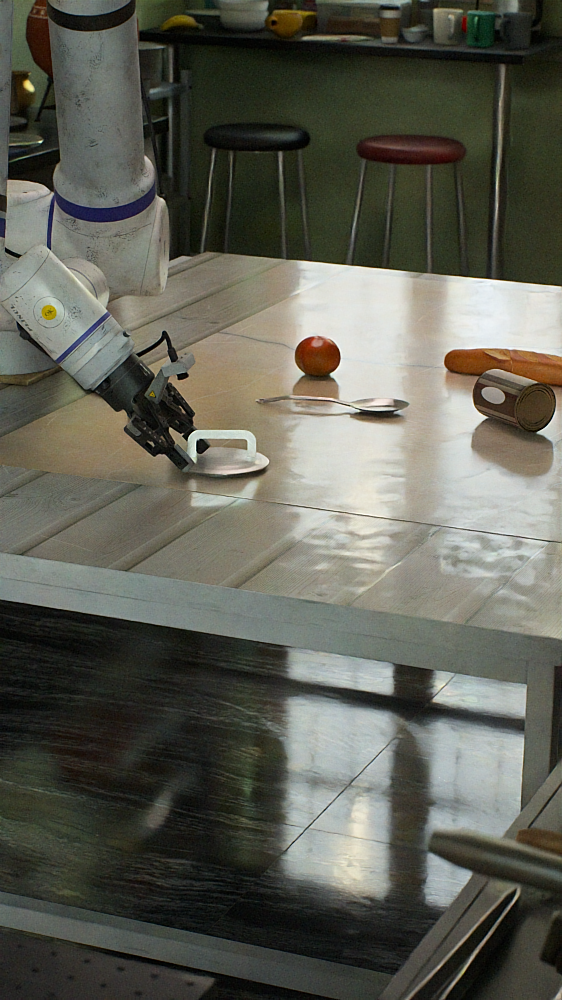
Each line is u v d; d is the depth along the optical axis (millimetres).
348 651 2802
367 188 7520
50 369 3813
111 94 3539
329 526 3070
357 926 3524
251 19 7063
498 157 6804
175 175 7219
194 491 3206
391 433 3511
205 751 4147
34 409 3607
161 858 3733
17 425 3517
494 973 1676
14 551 2946
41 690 4408
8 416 3565
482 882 1814
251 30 7090
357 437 3485
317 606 2791
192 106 7674
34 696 4379
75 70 3510
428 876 3690
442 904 3598
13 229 3727
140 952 3031
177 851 3758
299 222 7638
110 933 3041
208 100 7647
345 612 2779
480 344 4080
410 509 3145
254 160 7641
